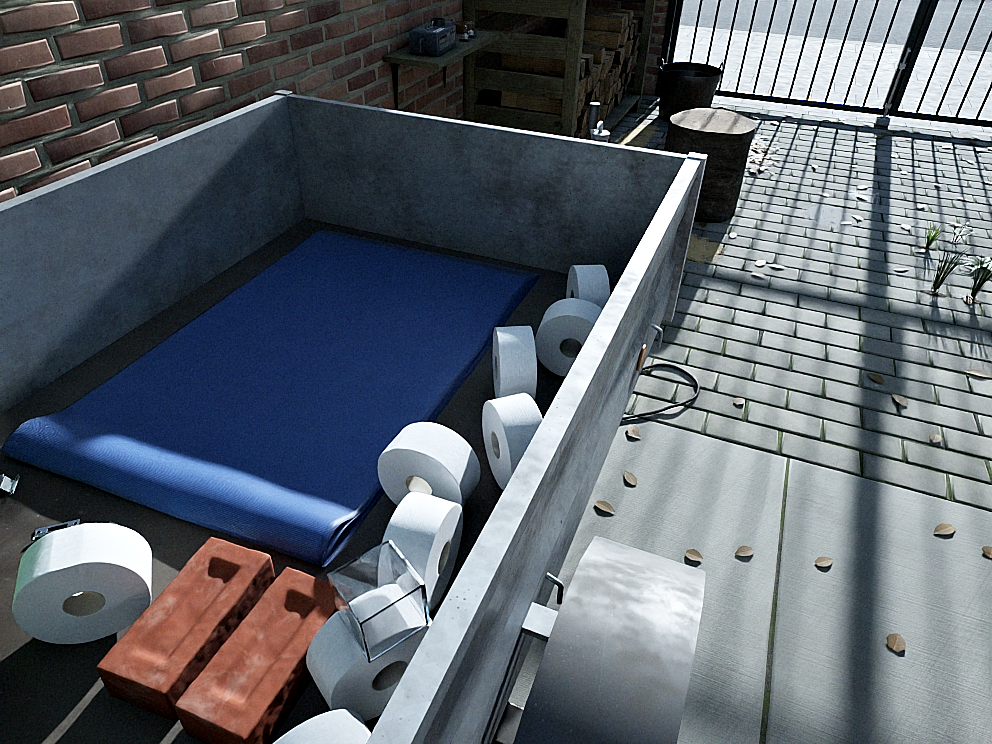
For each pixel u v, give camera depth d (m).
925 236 3.120
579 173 1.625
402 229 1.908
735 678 1.466
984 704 1.439
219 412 1.306
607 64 3.929
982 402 2.244
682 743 1.356
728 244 3.123
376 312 1.602
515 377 1.258
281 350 1.472
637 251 1.149
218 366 1.421
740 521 1.812
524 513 0.685
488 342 1.523
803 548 1.746
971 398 2.259
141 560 0.922
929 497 1.898
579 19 3.052
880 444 2.068
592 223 1.682
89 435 1.215
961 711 1.425
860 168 3.923
